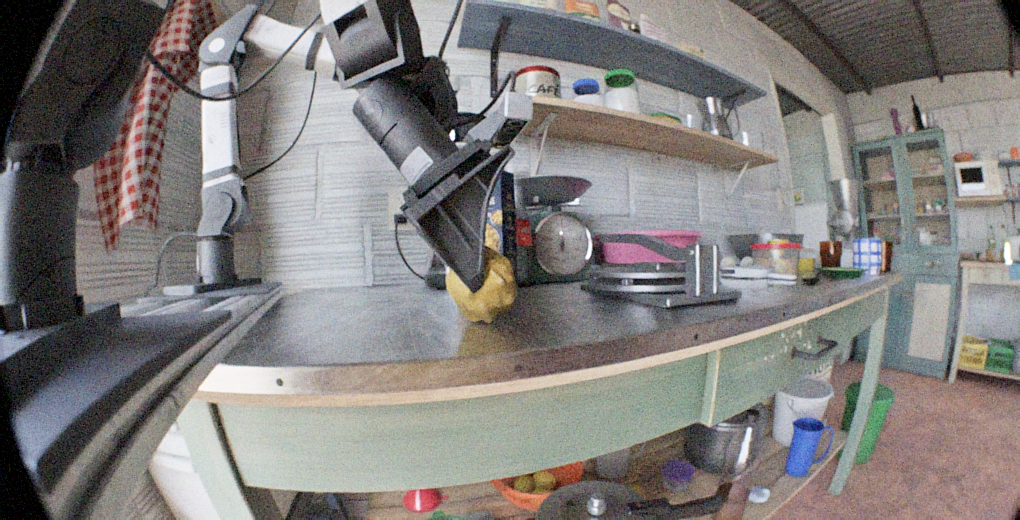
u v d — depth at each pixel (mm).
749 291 435
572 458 279
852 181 746
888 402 697
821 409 720
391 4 200
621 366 235
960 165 764
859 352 1726
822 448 703
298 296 557
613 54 892
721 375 312
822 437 763
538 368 213
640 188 1053
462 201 255
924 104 1045
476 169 240
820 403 718
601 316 315
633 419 298
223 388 145
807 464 610
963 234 926
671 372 310
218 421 175
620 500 535
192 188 521
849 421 838
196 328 91
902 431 775
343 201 774
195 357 112
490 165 259
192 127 472
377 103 237
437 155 256
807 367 388
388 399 184
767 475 680
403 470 231
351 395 176
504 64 891
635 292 393
